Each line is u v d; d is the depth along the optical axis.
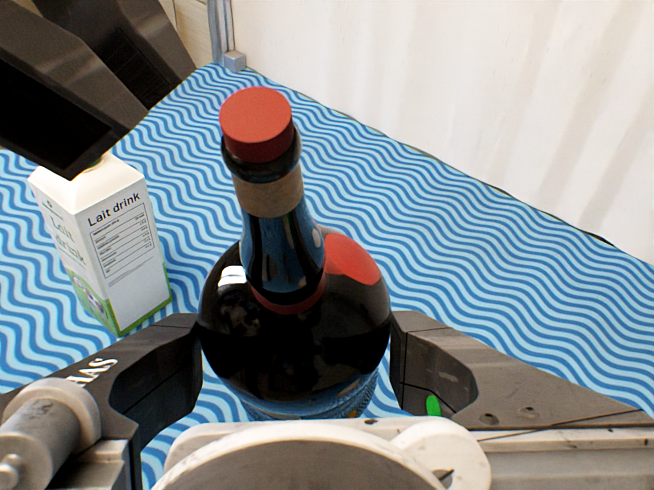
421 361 0.161
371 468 0.073
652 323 0.617
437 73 0.754
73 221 0.458
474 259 0.678
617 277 0.667
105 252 0.497
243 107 0.095
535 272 0.666
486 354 0.148
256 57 0.982
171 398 0.159
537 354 0.580
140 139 0.829
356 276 0.165
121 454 0.102
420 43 0.744
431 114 0.796
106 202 0.470
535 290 0.645
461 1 0.677
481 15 0.667
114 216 0.485
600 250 0.700
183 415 0.164
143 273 0.550
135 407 0.143
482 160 0.773
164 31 0.139
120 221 0.494
